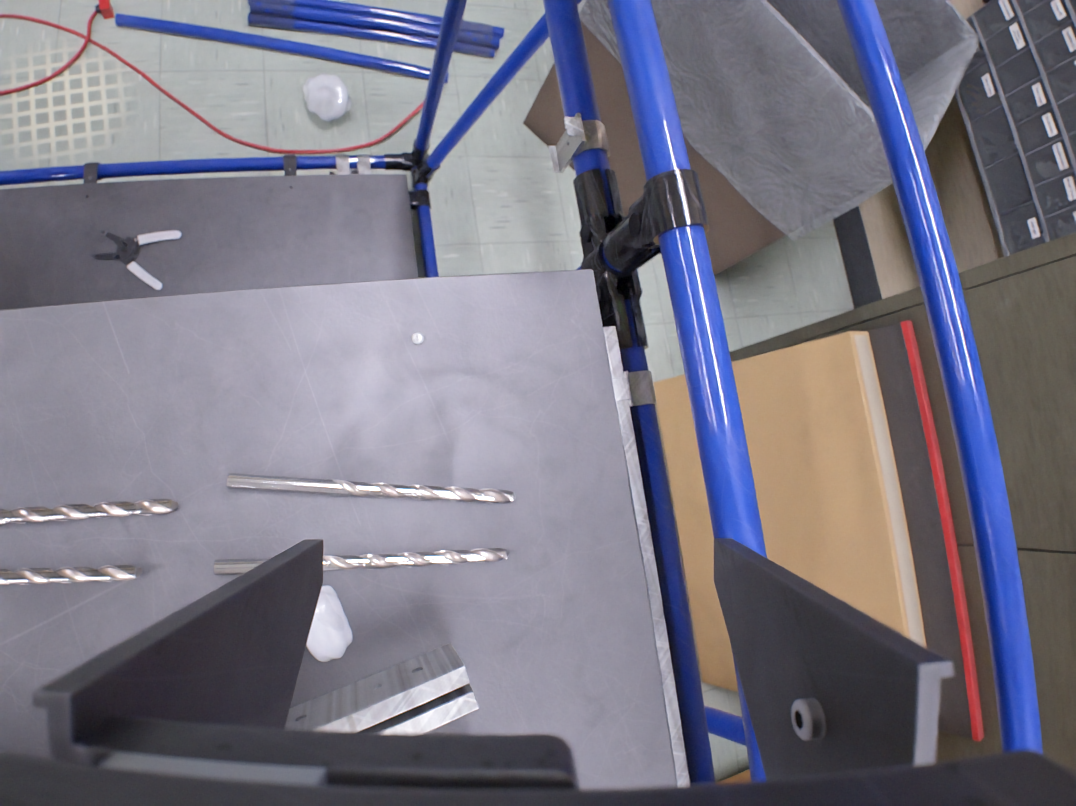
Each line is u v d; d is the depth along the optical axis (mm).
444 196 1337
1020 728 364
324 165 1126
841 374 1010
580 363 383
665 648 377
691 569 1328
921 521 969
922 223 409
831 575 1043
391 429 340
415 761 54
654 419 413
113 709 58
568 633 352
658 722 360
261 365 323
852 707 74
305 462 322
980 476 387
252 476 306
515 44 1465
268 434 318
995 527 380
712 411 320
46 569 268
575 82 440
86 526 282
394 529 331
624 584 368
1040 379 782
